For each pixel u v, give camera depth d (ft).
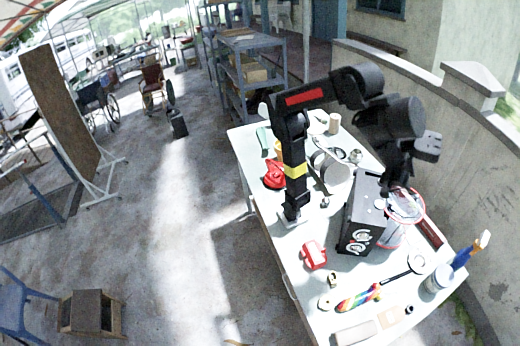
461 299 3.167
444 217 3.729
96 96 8.249
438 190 3.795
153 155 8.024
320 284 2.027
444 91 2.930
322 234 2.438
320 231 2.469
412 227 2.319
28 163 8.656
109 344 3.273
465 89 2.480
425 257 1.986
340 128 3.891
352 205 1.945
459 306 3.103
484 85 2.024
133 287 4.393
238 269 4.710
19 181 8.277
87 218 5.992
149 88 9.519
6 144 14.897
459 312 3.014
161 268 4.779
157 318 3.879
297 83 9.218
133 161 7.910
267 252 4.962
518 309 1.506
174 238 5.384
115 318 3.434
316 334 1.669
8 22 3.673
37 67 3.246
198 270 4.733
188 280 4.558
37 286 4.005
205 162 7.404
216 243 5.225
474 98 2.359
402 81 3.933
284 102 1.572
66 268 4.618
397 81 4.077
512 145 1.815
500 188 2.221
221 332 3.698
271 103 1.629
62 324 2.913
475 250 1.363
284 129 1.672
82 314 2.864
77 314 2.841
